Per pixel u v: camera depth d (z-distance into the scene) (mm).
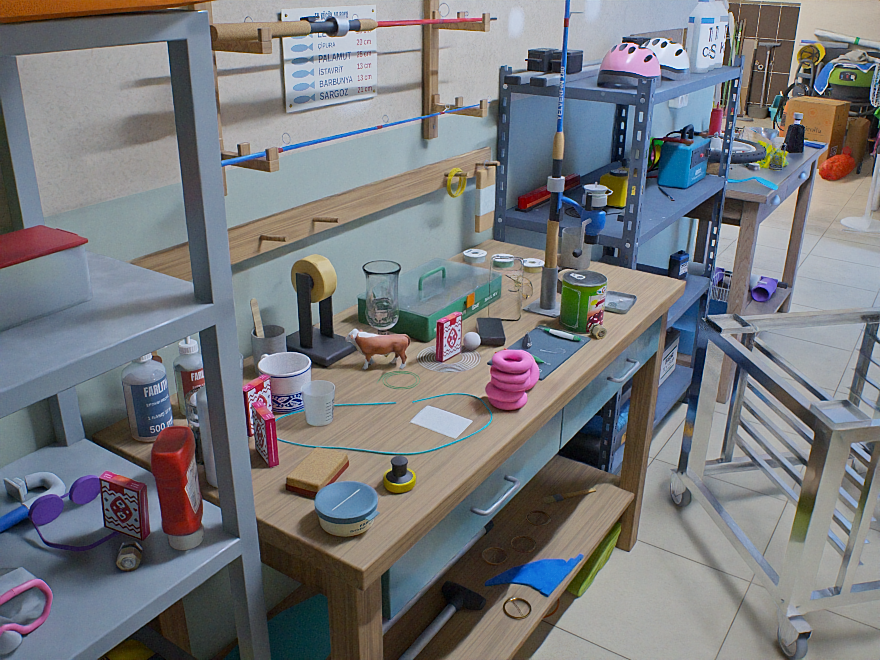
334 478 1303
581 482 2451
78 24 761
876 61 7637
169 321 945
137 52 1329
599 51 2864
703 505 2479
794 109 7501
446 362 1707
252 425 1422
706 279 3137
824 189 6781
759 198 2968
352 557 1138
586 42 2758
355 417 1494
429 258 2241
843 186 6897
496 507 1427
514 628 1899
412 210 2117
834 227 5748
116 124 1329
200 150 923
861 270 4909
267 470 1332
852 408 1923
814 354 3803
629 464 2378
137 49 1328
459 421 1485
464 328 1868
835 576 2385
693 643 2144
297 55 1629
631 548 2493
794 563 2012
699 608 2265
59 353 861
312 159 1751
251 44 1339
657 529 2592
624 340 1844
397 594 1267
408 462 1360
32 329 917
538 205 2566
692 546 2515
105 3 735
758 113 10066
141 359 1359
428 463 1358
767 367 2131
